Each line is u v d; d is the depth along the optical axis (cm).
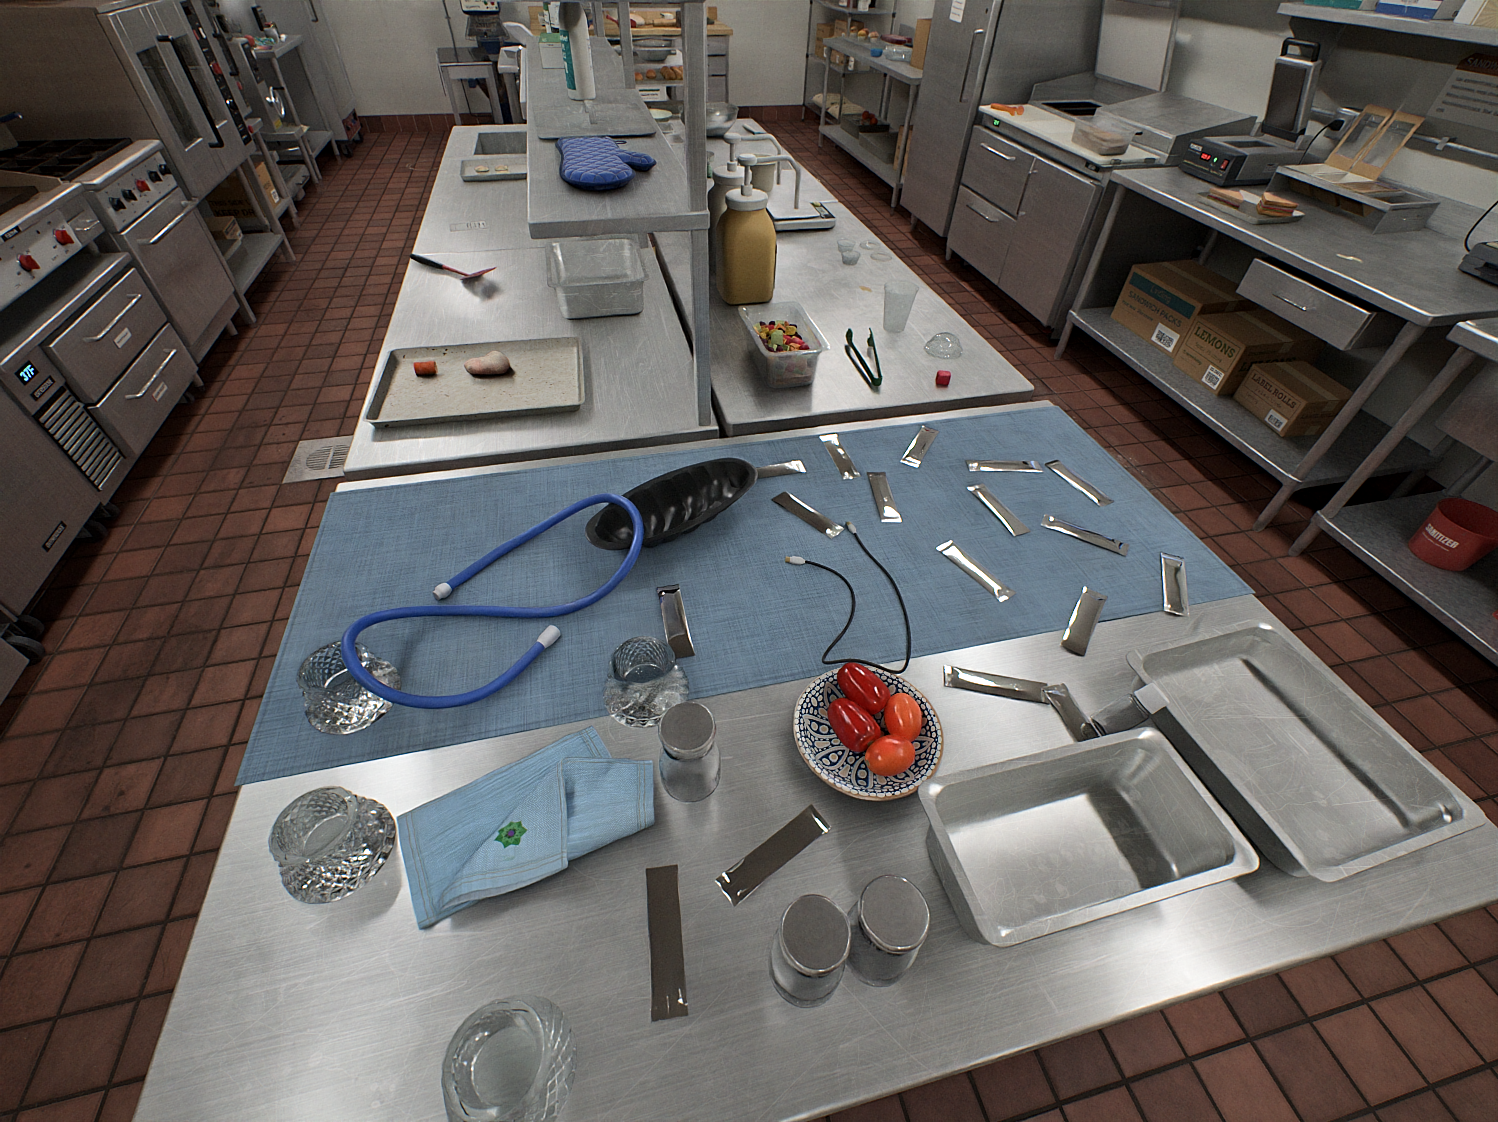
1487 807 178.2
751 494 124.8
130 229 265.5
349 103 592.0
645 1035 64.7
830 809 81.4
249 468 271.9
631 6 395.7
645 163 124.1
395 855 76.4
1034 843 78.8
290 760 84.3
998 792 77.5
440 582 106.9
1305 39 265.8
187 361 291.8
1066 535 118.4
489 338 167.3
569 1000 66.6
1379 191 242.8
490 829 78.0
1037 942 71.4
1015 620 103.8
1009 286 375.2
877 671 92.8
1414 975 149.3
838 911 61.9
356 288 398.9
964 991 68.0
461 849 76.3
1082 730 89.5
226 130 344.6
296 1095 60.9
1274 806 82.8
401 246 448.7
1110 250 327.5
